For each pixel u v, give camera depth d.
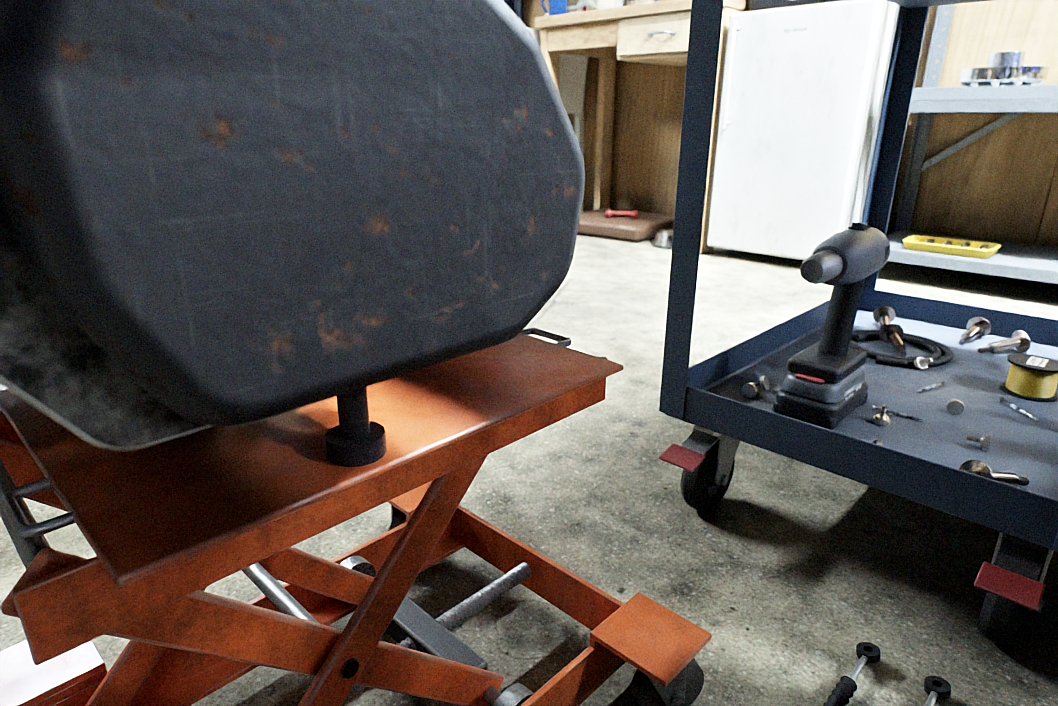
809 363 0.822
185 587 0.311
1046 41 2.089
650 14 2.446
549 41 2.823
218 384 0.195
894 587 0.749
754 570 0.776
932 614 0.708
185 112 0.171
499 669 0.637
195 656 0.586
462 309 0.258
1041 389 0.898
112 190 0.164
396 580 0.423
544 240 0.282
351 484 0.333
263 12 0.179
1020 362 0.910
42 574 0.284
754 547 0.818
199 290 0.184
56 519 0.301
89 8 0.152
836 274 0.757
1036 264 1.910
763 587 0.748
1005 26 2.150
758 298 1.941
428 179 0.231
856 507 0.902
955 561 0.793
